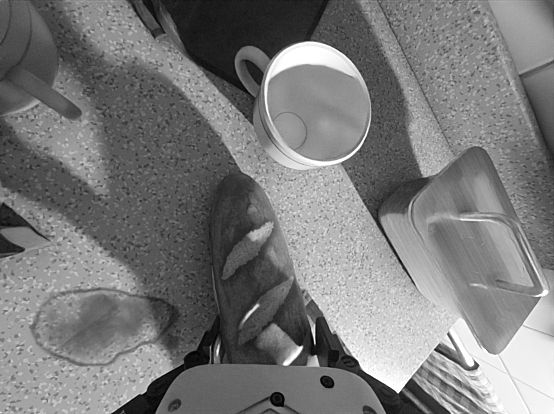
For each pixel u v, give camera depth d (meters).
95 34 0.165
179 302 0.180
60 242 0.158
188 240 0.183
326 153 0.189
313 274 0.215
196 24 0.182
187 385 0.099
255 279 0.149
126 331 0.169
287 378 0.101
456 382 0.484
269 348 0.149
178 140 0.181
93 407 0.163
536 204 0.234
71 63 0.161
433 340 0.260
